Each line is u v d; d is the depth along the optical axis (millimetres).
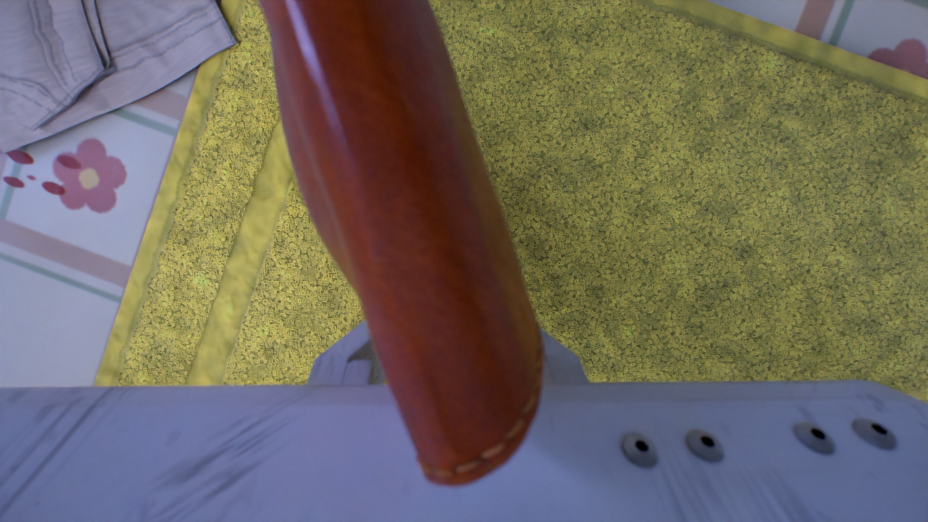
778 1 201
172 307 211
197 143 207
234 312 210
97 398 75
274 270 209
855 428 73
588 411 75
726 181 201
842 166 199
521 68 202
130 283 211
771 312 203
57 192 214
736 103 200
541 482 64
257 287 209
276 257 208
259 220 208
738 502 62
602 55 200
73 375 218
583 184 203
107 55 199
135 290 211
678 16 199
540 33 201
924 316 201
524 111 202
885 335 202
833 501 63
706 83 200
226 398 76
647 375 206
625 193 203
